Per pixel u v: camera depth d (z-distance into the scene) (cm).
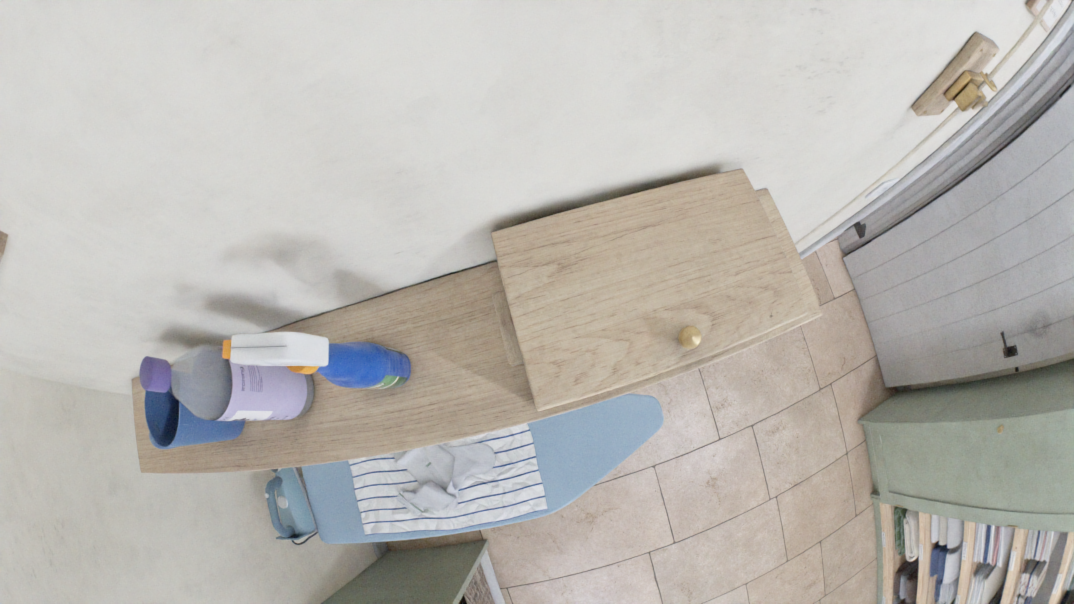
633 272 34.7
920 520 97.6
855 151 44.1
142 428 43.5
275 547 90.2
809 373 170.7
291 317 46.3
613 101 25.6
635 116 27.9
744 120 31.4
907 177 63.8
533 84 22.2
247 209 23.5
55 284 16.0
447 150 26.1
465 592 114.2
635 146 32.1
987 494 56.8
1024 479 37.6
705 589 141.3
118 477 43.5
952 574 64.7
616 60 21.6
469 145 26.3
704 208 36.2
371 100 19.3
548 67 21.1
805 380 169.8
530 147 28.6
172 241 22.1
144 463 41.3
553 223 36.7
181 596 43.1
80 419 37.6
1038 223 48.2
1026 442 41.9
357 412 43.6
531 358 33.0
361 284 43.5
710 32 20.2
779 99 28.7
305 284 38.6
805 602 128.0
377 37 15.5
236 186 20.8
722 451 164.0
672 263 34.7
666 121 29.4
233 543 73.2
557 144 29.1
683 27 19.6
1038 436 36.0
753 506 153.0
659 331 32.9
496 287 47.3
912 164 57.8
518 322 34.0
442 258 43.6
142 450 42.1
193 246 24.1
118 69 8.4
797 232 86.9
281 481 85.6
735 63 23.4
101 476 38.0
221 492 79.0
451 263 45.7
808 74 25.4
